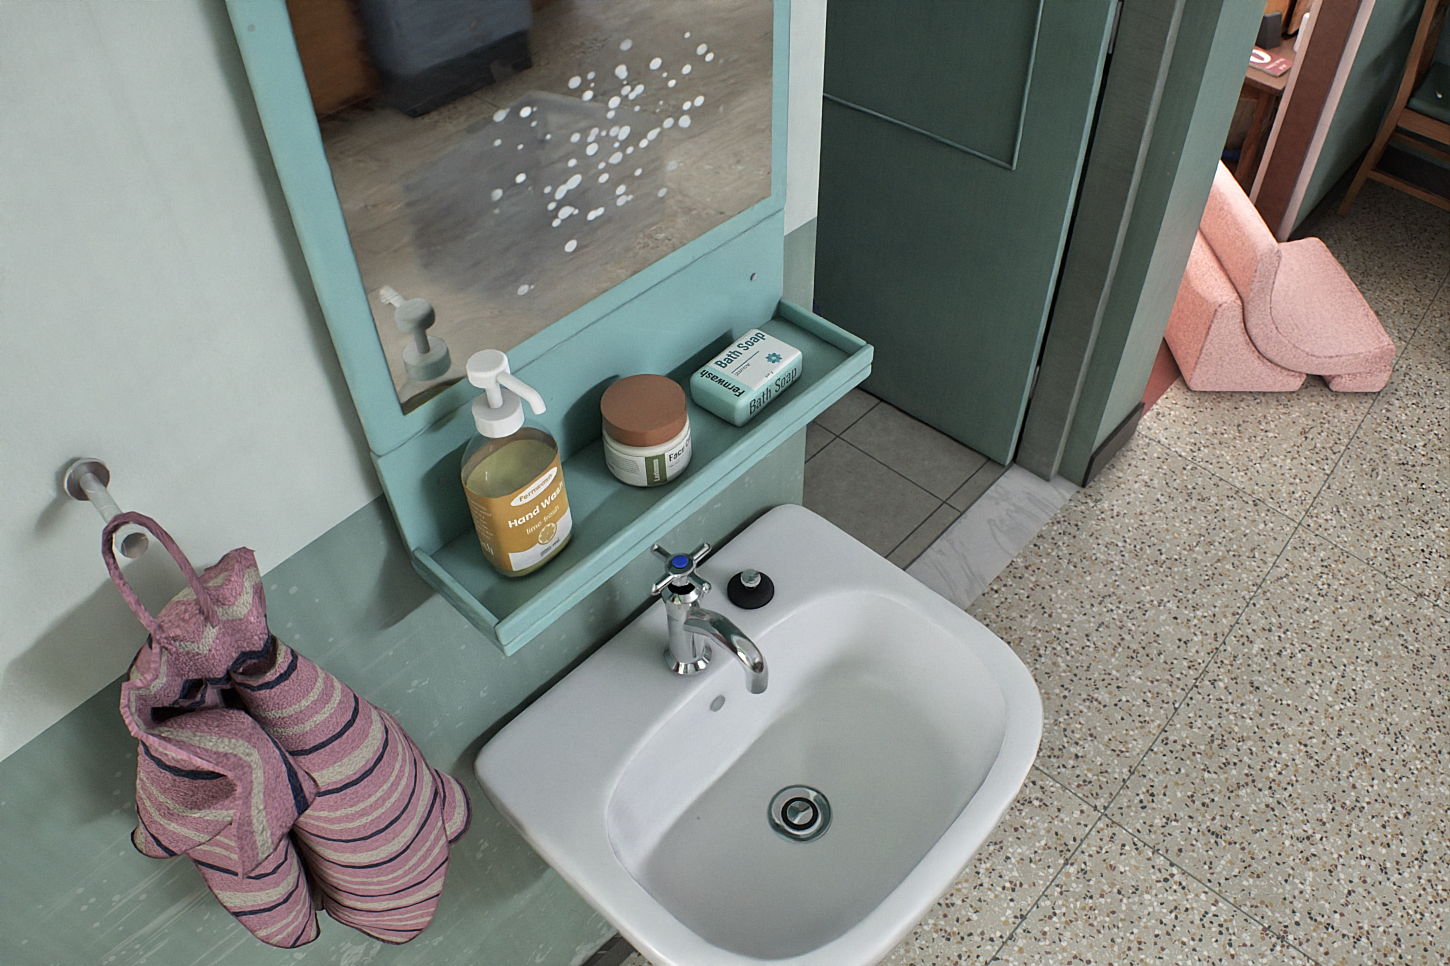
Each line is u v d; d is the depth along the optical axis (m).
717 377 0.826
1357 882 1.635
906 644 1.079
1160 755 1.823
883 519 2.209
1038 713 0.959
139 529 0.465
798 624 1.061
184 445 0.557
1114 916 1.621
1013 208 1.880
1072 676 1.943
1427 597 2.054
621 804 0.937
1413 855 1.662
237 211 0.510
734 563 1.083
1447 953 1.539
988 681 1.002
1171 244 1.875
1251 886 1.643
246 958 0.843
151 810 0.560
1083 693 1.917
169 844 0.570
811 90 0.826
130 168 0.452
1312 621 2.018
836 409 2.440
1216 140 1.775
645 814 0.993
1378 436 2.393
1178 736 1.848
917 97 1.873
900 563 2.129
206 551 0.606
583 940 1.435
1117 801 1.764
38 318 0.452
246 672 0.553
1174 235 1.861
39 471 0.491
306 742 0.576
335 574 0.705
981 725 1.026
